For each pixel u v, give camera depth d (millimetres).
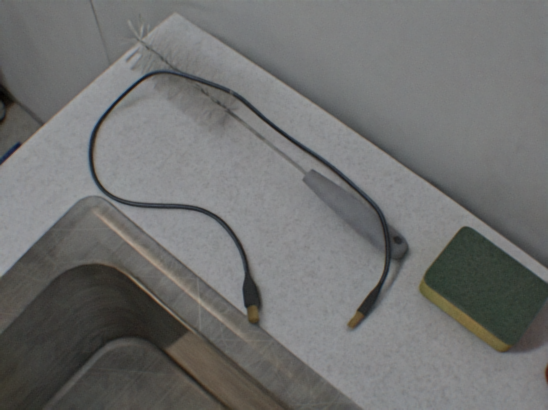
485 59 540
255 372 588
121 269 632
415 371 588
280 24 706
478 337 600
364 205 638
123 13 943
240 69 728
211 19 793
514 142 587
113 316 733
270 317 612
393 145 726
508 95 551
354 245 640
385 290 621
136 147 688
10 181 674
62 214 658
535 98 531
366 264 632
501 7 488
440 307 608
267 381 585
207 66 730
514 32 497
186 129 696
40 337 664
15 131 1773
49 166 681
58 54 1269
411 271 628
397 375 587
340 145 686
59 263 633
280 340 603
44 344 676
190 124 699
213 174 674
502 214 677
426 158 701
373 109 704
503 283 587
